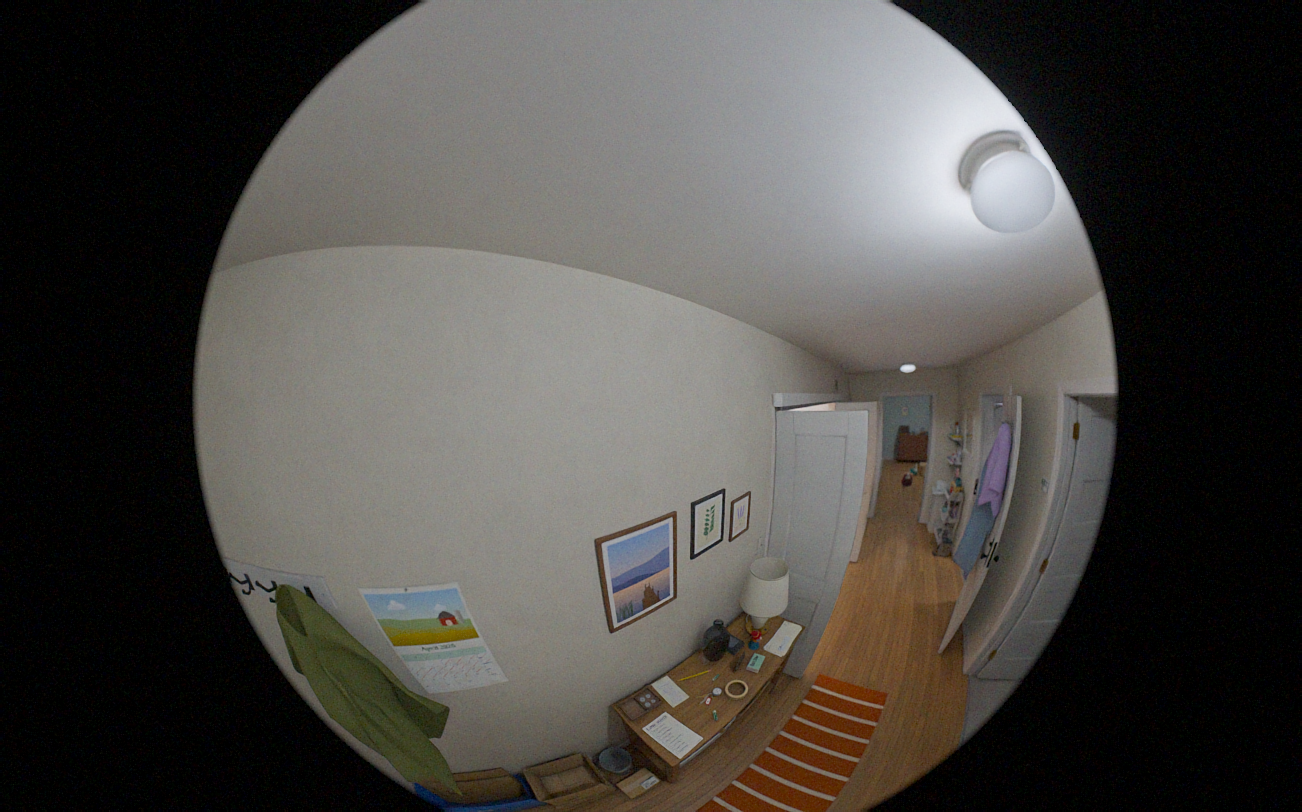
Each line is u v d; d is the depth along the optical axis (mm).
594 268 613
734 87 136
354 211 151
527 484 514
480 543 426
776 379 1333
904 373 2649
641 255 564
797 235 438
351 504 240
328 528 183
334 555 175
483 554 425
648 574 713
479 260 439
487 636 377
